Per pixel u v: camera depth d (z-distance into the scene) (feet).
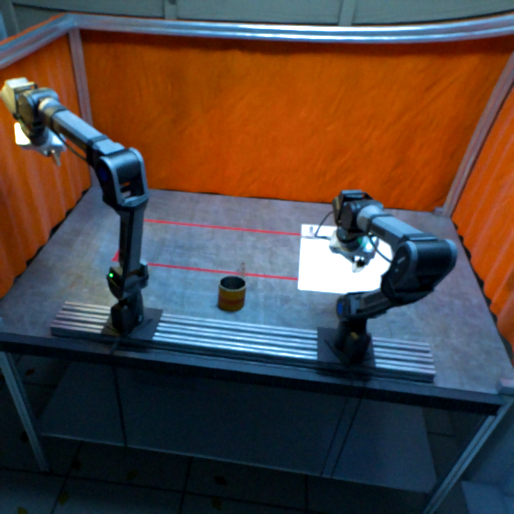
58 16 5.102
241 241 5.473
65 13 5.228
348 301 3.559
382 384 3.883
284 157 5.893
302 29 4.880
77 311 4.380
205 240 5.480
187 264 5.117
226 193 6.304
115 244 5.383
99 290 4.749
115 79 5.607
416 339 4.273
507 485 5.690
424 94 5.202
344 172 5.905
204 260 5.178
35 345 4.177
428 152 5.571
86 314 4.310
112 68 5.536
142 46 5.326
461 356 4.120
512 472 5.615
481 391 3.829
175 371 4.127
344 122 5.511
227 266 5.099
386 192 5.962
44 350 4.208
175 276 4.951
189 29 5.054
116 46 5.374
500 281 4.570
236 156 5.942
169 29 5.084
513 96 4.915
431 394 3.812
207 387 6.090
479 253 5.016
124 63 5.467
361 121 5.481
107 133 6.054
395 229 2.991
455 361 4.074
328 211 6.010
